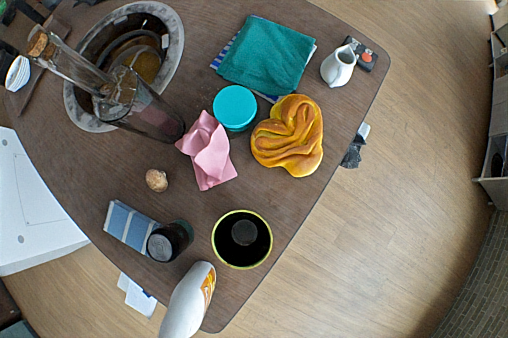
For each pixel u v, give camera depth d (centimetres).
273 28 39.9
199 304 26.3
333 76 35.9
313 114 35.4
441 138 112.8
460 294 101.9
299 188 39.1
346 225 109.2
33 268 105.4
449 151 112.2
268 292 106.7
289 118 34.9
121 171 39.3
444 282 105.5
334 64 33.7
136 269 37.8
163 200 38.9
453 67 117.2
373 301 105.6
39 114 40.4
